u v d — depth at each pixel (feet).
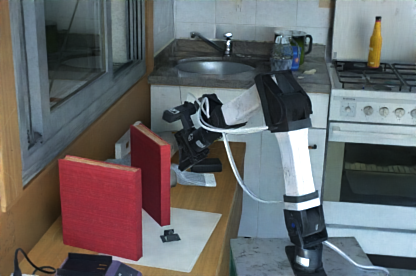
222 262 4.901
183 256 4.479
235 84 8.290
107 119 6.654
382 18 9.546
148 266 4.347
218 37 10.132
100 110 6.337
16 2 4.240
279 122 4.483
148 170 4.988
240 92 8.417
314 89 8.169
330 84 8.128
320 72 8.824
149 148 4.902
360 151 10.063
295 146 4.504
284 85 4.680
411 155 9.971
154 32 8.720
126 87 7.318
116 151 6.286
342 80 8.945
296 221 4.536
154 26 8.696
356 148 10.056
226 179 5.914
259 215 8.957
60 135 5.237
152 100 8.622
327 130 8.574
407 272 9.195
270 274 4.630
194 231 4.857
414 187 9.461
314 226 4.558
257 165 8.718
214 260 4.446
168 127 8.716
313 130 8.449
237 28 10.045
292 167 4.536
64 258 4.429
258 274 4.626
